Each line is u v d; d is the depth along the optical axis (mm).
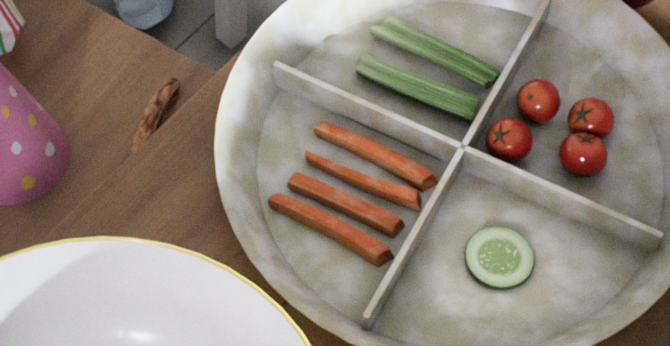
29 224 1520
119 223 1183
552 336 1139
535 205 1191
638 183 1201
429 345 1136
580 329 1132
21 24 1589
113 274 1080
